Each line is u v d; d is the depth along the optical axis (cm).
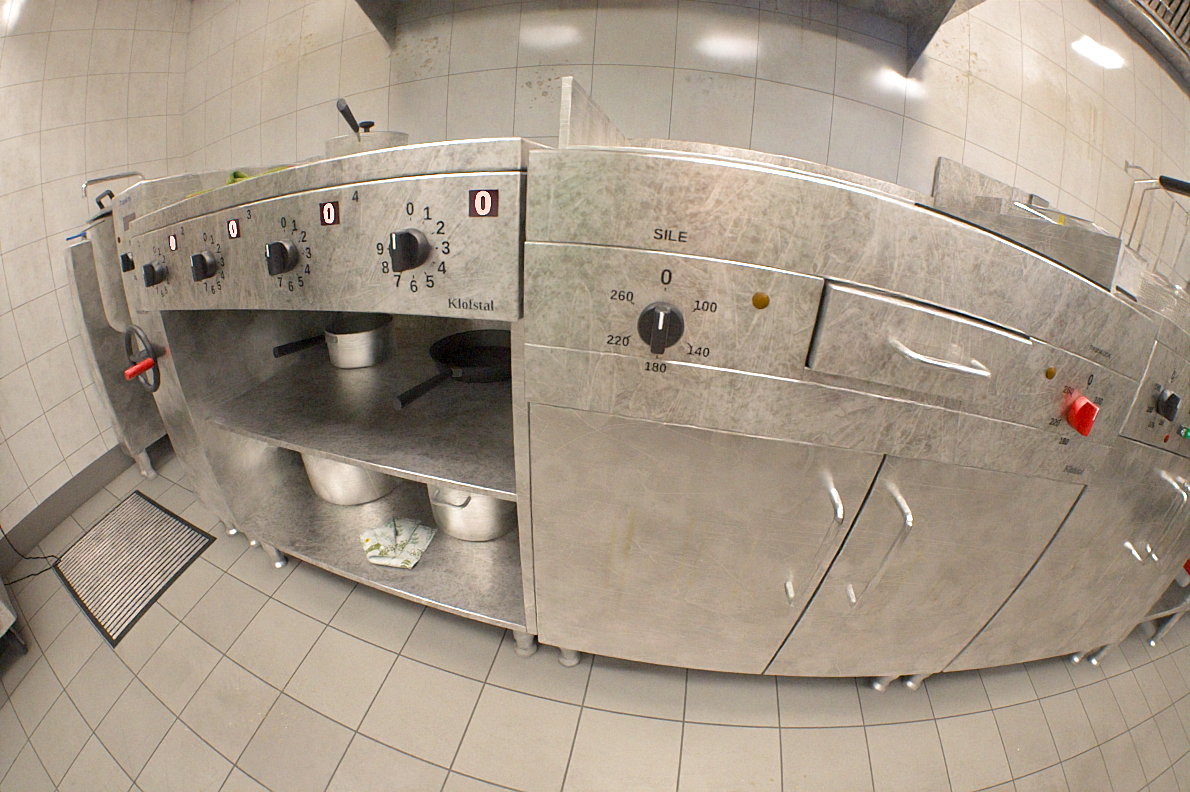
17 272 50.2
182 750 43.3
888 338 33.1
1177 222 45.5
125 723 40.9
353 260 40.4
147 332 62.1
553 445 48.0
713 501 47.6
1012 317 29.5
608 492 49.7
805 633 56.5
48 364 70.9
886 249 30.5
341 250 40.1
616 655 66.6
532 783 57.8
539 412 46.3
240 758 47.8
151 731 43.0
